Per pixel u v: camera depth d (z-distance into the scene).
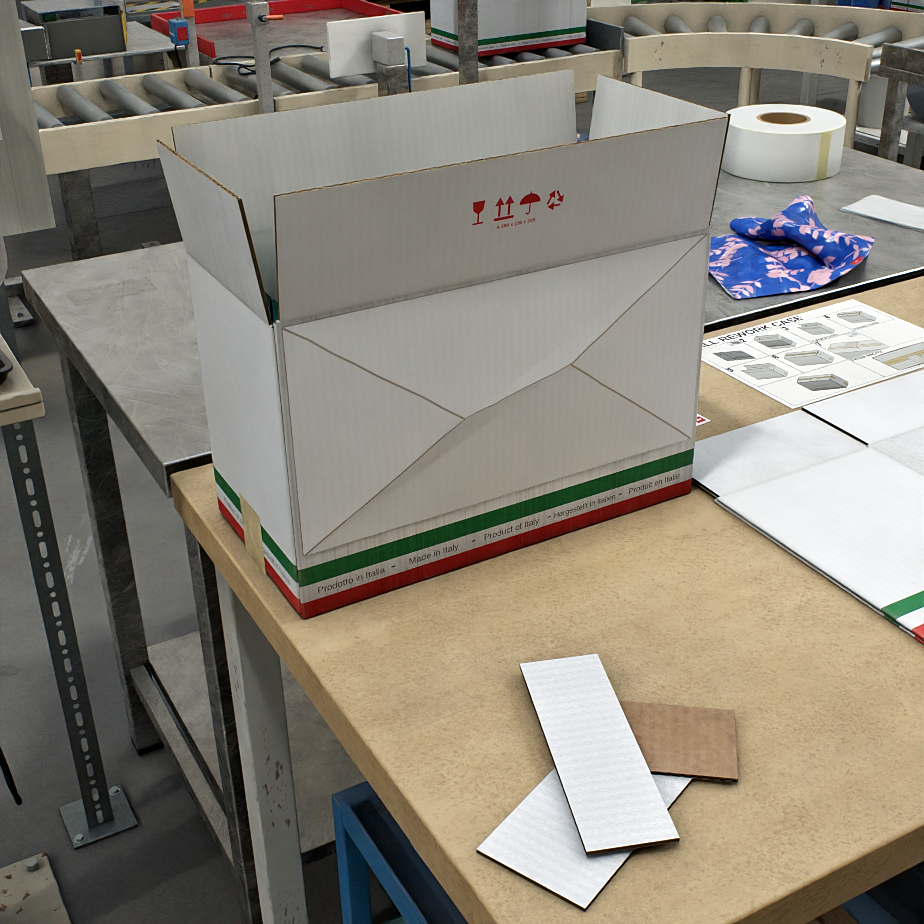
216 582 1.360
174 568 2.622
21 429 1.645
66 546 2.706
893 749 0.868
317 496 0.969
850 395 1.335
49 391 3.393
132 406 1.366
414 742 0.884
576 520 1.118
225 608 1.284
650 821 0.799
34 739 2.165
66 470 3.003
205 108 3.155
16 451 1.654
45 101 3.426
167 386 1.409
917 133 4.376
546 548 1.100
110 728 2.186
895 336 1.485
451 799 0.835
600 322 1.032
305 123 1.058
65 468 3.012
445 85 3.452
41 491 1.695
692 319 1.084
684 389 1.115
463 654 0.971
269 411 0.945
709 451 1.233
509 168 0.918
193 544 1.341
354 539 1.004
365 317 0.924
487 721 0.902
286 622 1.013
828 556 1.066
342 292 0.904
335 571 1.009
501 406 1.016
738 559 1.078
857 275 1.665
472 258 0.946
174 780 2.069
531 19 3.645
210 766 1.836
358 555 1.014
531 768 0.859
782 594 1.032
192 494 1.196
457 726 0.898
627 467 1.121
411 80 3.397
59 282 1.707
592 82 3.680
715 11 4.167
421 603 1.032
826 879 0.776
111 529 1.918
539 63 3.567
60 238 4.518
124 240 4.484
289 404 0.923
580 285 1.008
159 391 1.398
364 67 3.298
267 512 1.019
